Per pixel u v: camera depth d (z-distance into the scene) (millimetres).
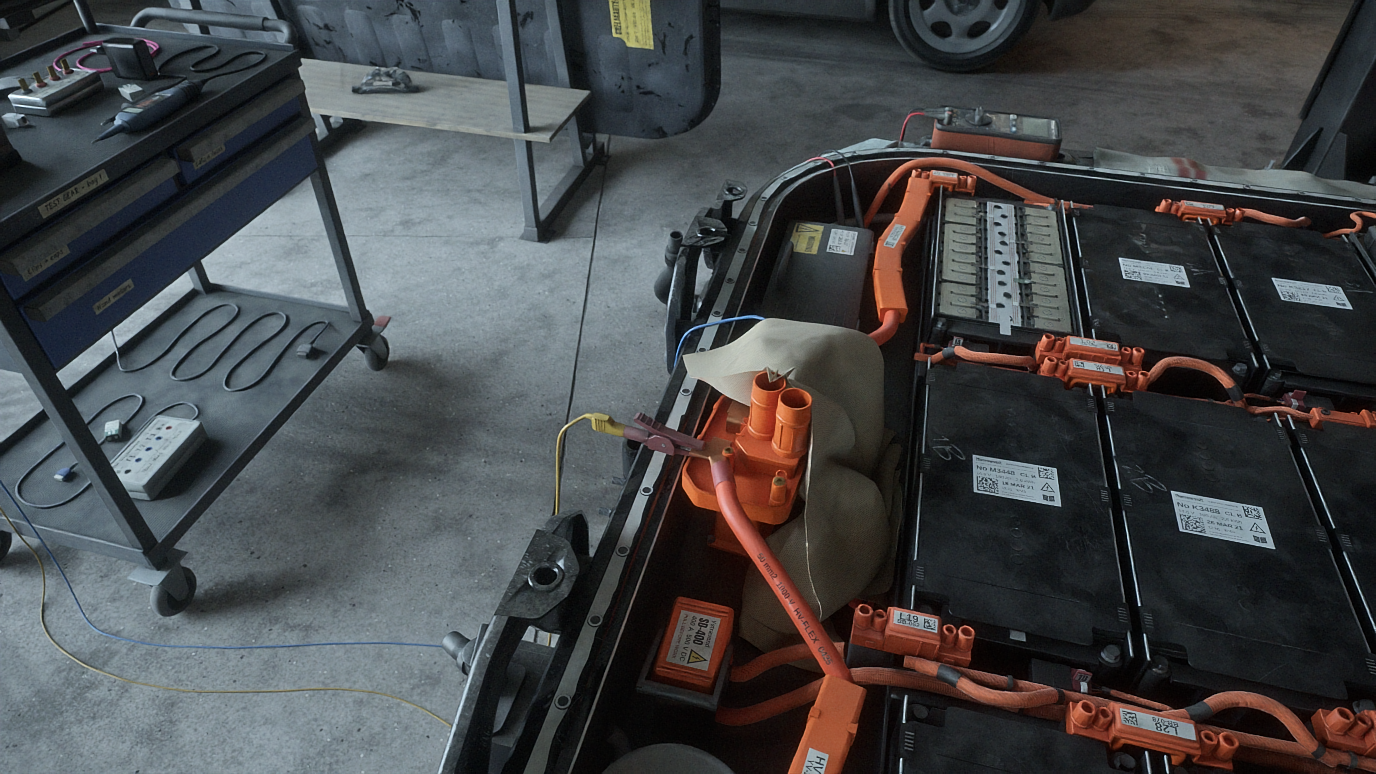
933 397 904
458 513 1930
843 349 910
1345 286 1071
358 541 1867
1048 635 686
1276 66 4086
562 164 3245
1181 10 4722
